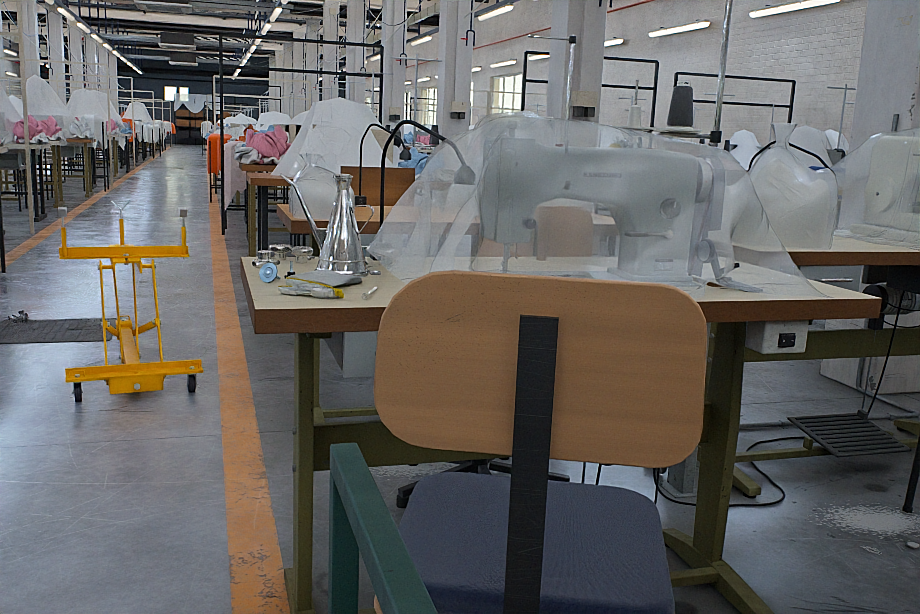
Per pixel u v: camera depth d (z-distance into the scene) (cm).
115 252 353.1
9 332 411.5
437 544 113.4
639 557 112.2
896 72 350.9
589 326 88.0
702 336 86.6
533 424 89.6
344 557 60.6
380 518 49.2
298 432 166.0
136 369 322.9
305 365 164.4
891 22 353.0
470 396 91.1
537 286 87.9
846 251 240.9
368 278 163.4
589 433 90.2
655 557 112.4
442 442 92.5
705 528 204.4
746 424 316.4
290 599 180.8
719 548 202.0
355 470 56.0
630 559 111.6
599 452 90.4
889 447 278.8
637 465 90.2
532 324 87.1
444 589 103.0
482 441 91.9
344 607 61.4
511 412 90.9
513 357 89.7
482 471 245.9
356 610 61.7
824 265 239.7
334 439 175.4
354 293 147.8
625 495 131.6
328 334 143.6
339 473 56.2
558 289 87.6
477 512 123.5
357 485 53.6
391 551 45.4
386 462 179.8
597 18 672.8
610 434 89.9
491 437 91.7
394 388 92.1
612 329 87.7
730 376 193.6
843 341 289.2
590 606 100.8
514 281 88.1
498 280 88.3
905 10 345.9
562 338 88.6
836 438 282.0
